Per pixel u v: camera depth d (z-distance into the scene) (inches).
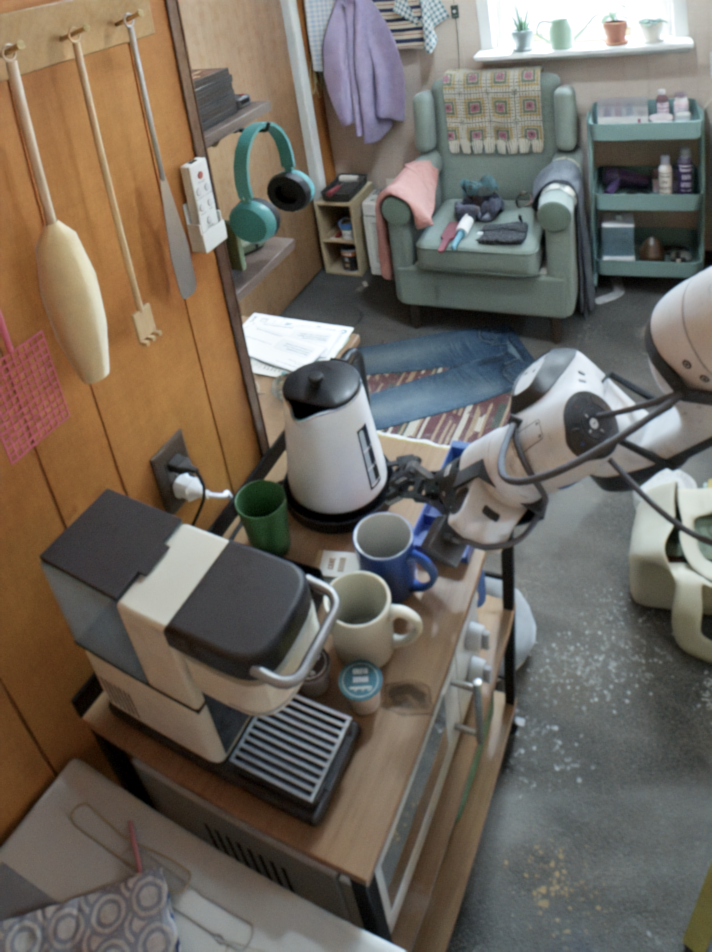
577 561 56.48
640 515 54.24
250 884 18.56
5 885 18.62
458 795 27.76
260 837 21.39
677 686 41.79
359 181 128.86
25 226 27.23
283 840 18.86
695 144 100.26
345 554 32.21
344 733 21.63
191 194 36.28
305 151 128.86
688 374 18.97
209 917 17.46
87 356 26.69
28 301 26.95
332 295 119.54
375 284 120.73
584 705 42.50
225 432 38.25
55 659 25.27
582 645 47.75
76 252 26.60
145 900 17.90
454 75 112.89
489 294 95.13
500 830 34.77
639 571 49.59
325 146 132.92
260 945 16.38
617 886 29.41
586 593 52.75
